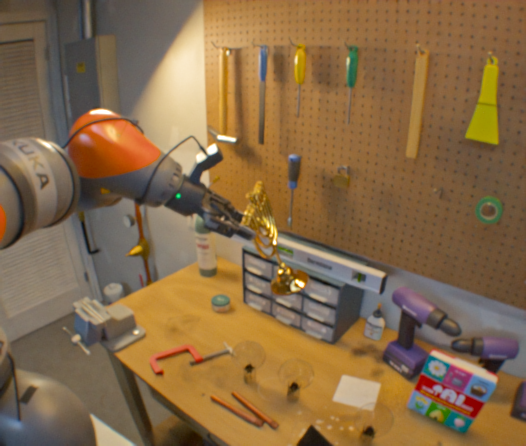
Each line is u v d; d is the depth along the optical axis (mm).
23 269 2157
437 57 763
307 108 1035
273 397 904
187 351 1056
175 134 1477
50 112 1998
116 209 2024
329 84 992
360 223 1061
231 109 1212
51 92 1967
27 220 415
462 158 815
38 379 543
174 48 1311
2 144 420
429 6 723
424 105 827
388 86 866
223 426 818
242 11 1040
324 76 964
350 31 868
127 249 2105
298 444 756
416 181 911
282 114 1095
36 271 2219
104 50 1499
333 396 902
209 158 648
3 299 2079
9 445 456
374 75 877
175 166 650
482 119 734
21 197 398
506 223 794
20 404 483
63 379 1944
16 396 452
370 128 939
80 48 1558
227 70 1134
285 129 1109
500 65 681
